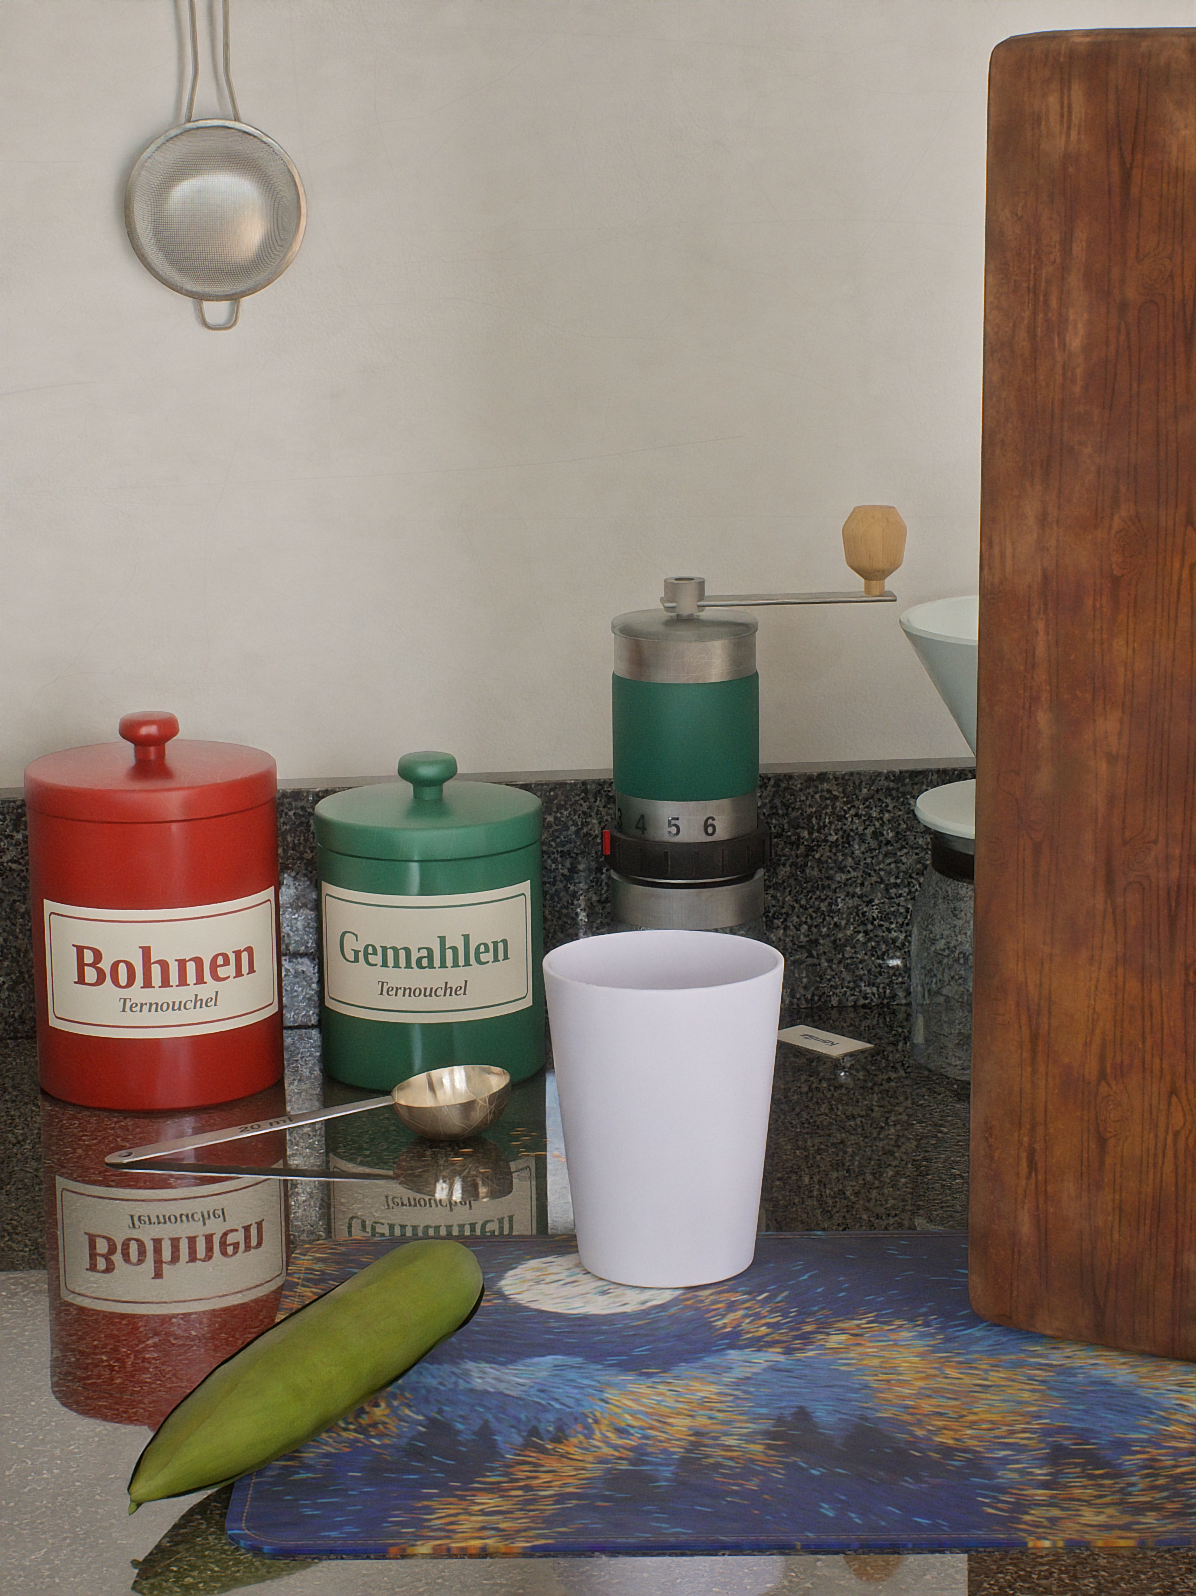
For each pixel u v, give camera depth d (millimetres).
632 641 1550
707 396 1645
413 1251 1251
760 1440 1204
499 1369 1265
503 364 1635
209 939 1539
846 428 1653
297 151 1610
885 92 1626
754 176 1628
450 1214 1422
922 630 1534
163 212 1570
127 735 1555
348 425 1634
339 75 1605
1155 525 1203
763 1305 1320
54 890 1543
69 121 1599
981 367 1653
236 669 1651
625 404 1643
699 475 1652
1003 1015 1257
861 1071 1590
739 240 1633
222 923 1541
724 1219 1333
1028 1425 1213
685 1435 1209
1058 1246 1264
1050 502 1217
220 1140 1489
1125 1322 1260
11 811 1635
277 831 1646
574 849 1659
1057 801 1235
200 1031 1544
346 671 1655
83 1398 1251
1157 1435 1204
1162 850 1223
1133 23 1629
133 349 1620
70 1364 1280
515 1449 1199
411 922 1548
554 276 1629
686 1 1611
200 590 1643
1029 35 1197
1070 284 1200
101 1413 1238
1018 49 1195
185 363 1623
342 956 1566
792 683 1674
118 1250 1389
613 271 1631
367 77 1606
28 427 1623
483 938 1555
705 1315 1311
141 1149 1491
